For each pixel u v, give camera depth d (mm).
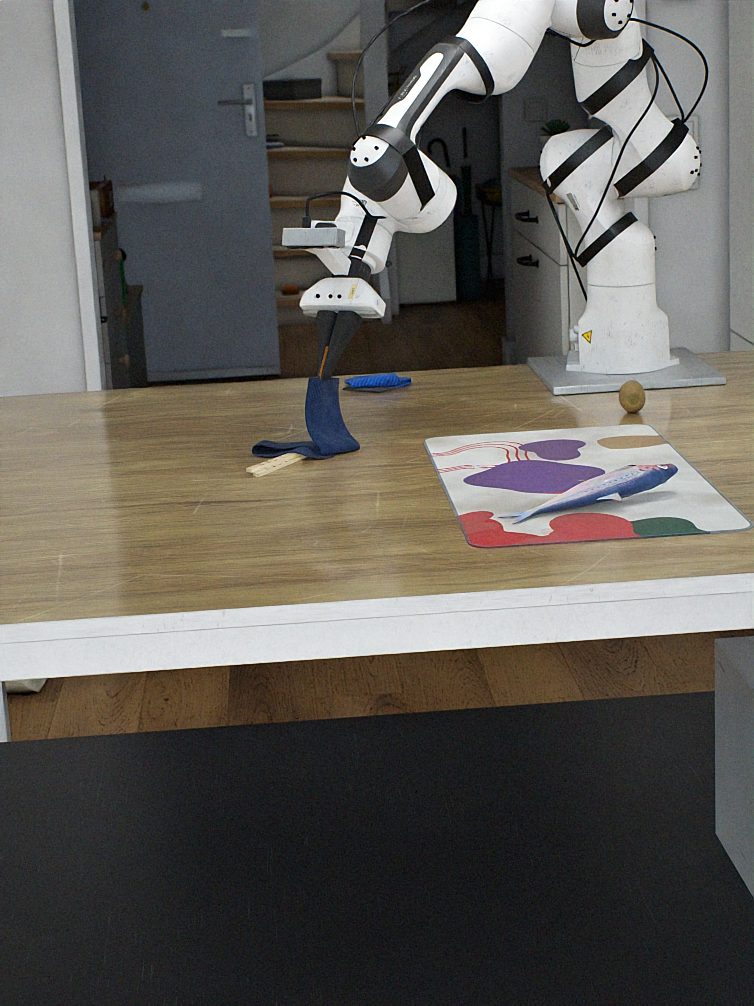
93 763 3185
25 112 4240
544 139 5226
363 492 2435
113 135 7604
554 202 4569
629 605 2017
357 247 2698
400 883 2686
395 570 2084
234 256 7744
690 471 2447
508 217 7514
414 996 2374
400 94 2659
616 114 2930
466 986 2392
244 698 4136
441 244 9543
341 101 9353
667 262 4413
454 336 8653
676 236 4400
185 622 1977
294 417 2920
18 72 4218
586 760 3091
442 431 2768
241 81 7575
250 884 2706
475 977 2413
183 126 7608
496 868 2717
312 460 2627
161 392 3176
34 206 4292
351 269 2706
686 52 4299
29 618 1979
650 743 3148
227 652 1998
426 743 3198
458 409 2916
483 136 10212
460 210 9688
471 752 3149
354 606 1985
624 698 3359
